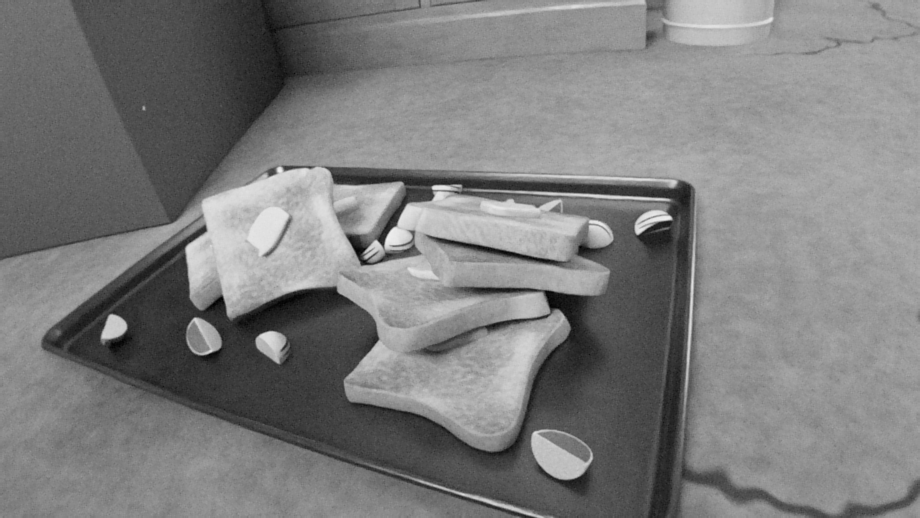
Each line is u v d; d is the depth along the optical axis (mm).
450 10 964
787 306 314
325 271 395
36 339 419
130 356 377
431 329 273
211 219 398
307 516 248
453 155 607
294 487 263
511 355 296
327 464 272
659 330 315
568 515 228
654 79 736
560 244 279
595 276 298
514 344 303
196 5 700
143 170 532
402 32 1014
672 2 874
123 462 291
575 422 270
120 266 507
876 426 232
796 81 657
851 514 200
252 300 383
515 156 575
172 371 355
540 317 320
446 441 272
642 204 444
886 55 719
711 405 264
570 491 237
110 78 484
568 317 339
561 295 359
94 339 403
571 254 281
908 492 200
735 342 297
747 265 354
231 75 802
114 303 441
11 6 421
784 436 240
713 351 295
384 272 346
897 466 212
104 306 432
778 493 217
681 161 503
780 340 292
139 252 526
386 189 516
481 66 951
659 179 439
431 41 1007
